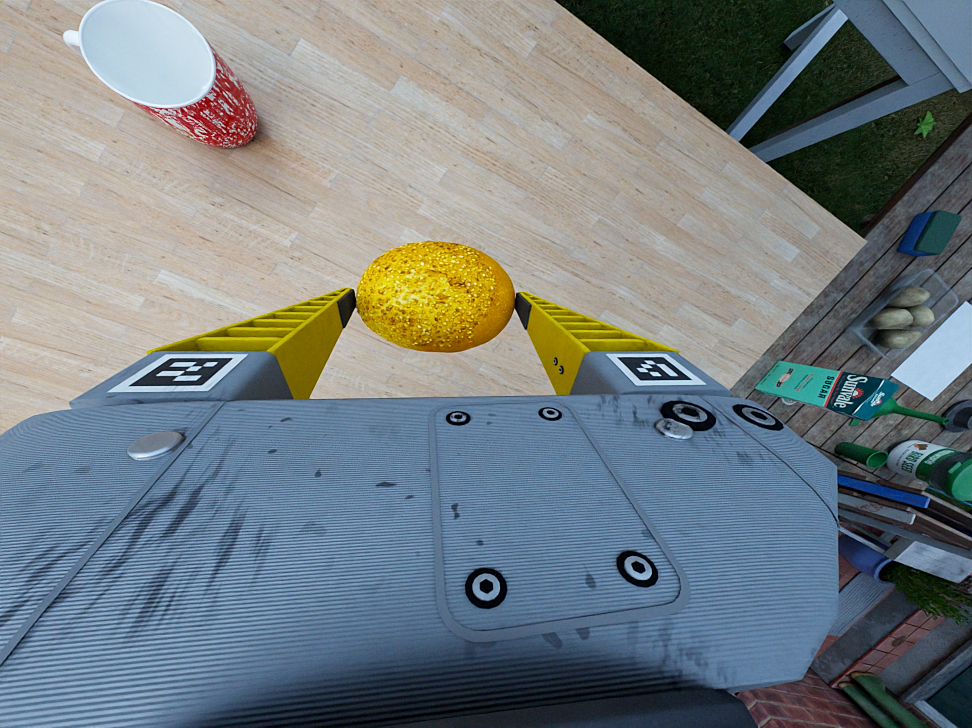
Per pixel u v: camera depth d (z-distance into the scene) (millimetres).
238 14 316
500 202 398
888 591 2303
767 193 446
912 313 690
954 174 658
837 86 1270
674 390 78
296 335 99
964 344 789
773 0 1153
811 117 1138
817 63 1242
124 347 381
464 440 51
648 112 395
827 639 2360
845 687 2236
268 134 345
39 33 299
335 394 434
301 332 102
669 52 1152
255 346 94
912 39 526
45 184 330
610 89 382
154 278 366
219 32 317
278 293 389
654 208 428
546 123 382
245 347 94
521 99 371
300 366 101
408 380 443
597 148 398
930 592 1767
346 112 350
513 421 56
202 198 352
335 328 136
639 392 78
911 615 2189
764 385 713
